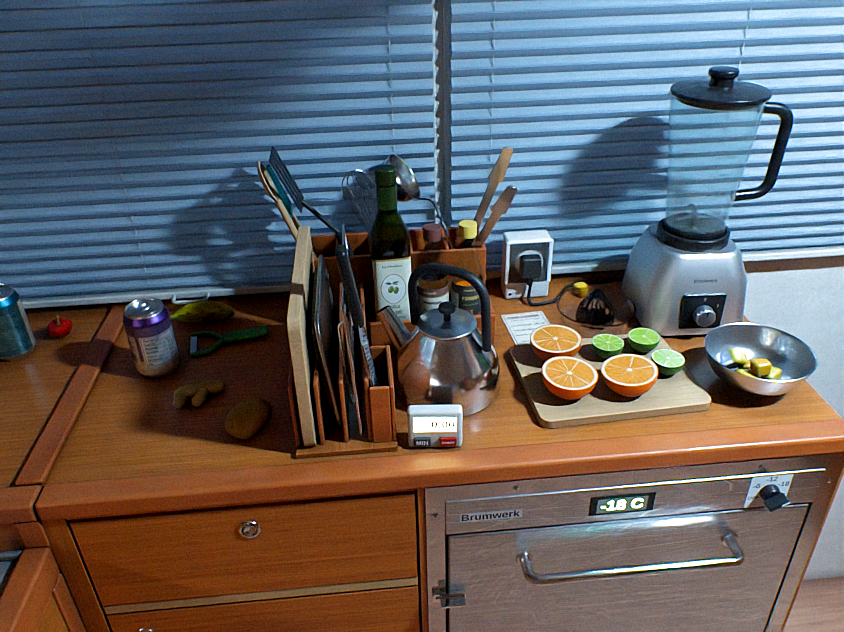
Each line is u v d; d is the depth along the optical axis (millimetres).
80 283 1258
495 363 1013
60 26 1040
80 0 1027
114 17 1044
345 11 1068
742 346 1082
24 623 828
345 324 852
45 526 890
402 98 1143
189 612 998
